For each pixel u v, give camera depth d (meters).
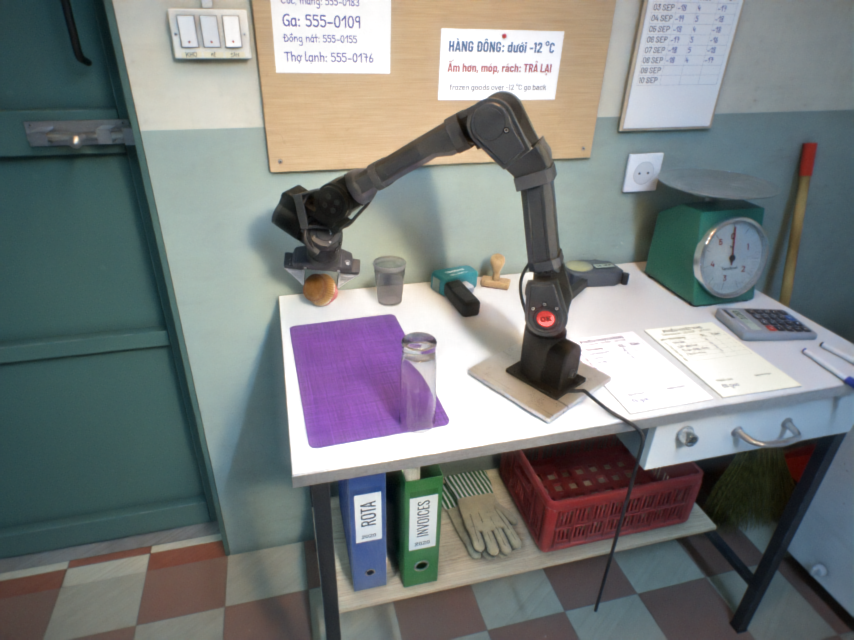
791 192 1.342
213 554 1.465
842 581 1.290
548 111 1.086
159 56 0.897
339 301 1.125
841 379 0.904
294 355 0.941
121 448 1.395
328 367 0.910
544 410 0.803
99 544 1.487
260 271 1.111
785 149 1.279
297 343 0.975
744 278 1.122
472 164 1.112
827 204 1.388
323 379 0.880
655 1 1.031
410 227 1.145
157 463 1.443
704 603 1.360
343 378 0.884
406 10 0.941
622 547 1.300
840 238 1.454
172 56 0.901
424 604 1.348
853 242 1.472
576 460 1.535
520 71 1.036
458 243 1.189
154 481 1.468
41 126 0.999
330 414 0.804
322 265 0.948
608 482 1.464
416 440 0.761
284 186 1.043
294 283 1.141
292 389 0.860
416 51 0.976
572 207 1.215
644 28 1.050
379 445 0.752
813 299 1.539
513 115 0.688
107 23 0.955
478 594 1.373
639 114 1.132
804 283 1.501
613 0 1.016
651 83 1.106
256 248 1.087
